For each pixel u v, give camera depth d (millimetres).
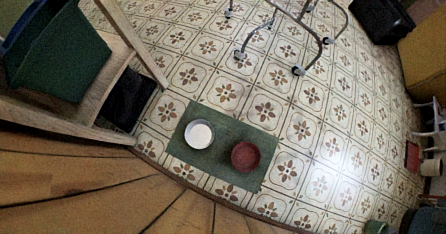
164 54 838
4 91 194
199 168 682
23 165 125
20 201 79
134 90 714
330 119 727
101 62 413
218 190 657
